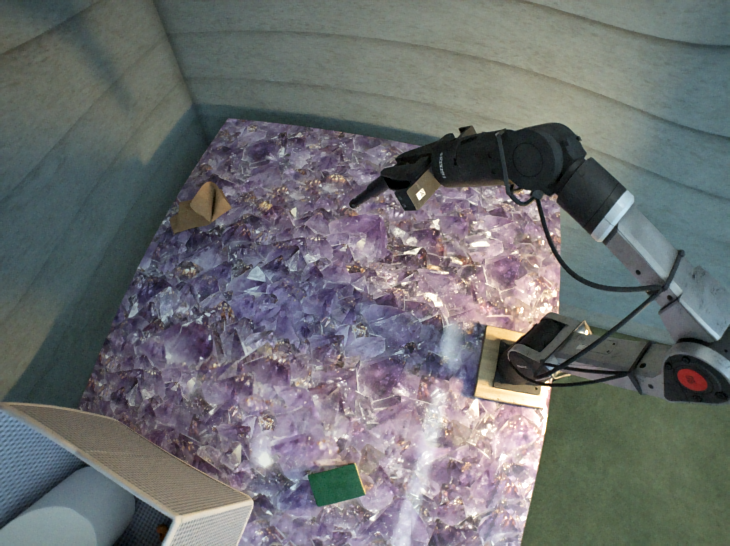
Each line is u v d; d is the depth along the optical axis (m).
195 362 0.669
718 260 0.954
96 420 0.508
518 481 0.562
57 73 0.608
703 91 0.590
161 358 0.670
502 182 0.379
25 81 0.565
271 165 0.896
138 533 0.506
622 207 0.286
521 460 0.580
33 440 0.431
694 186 0.770
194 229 0.812
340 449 0.600
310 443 0.604
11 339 0.642
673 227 0.928
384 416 0.627
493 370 0.651
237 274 0.758
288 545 0.514
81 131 0.704
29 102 0.576
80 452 0.347
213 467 0.576
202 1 0.747
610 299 1.366
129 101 0.819
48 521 0.409
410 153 0.504
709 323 0.244
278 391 0.647
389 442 0.605
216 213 0.807
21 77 0.559
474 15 0.649
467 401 0.636
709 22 0.505
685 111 0.631
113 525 0.448
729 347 0.243
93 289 0.867
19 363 0.664
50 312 0.722
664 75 0.593
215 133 1.197
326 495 0.541
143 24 0.762
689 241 0.942
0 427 0.386
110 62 0.711
